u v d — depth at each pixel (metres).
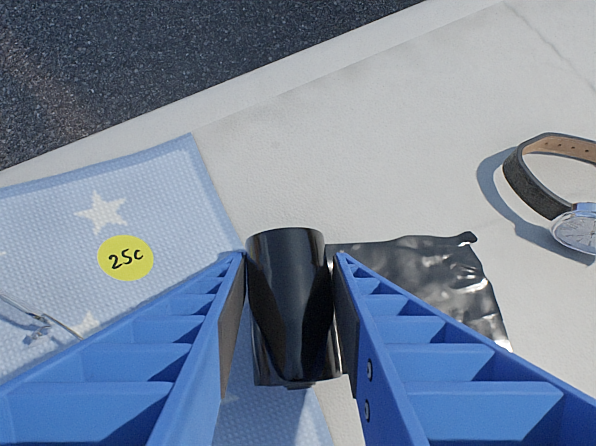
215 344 0.102
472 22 0.214
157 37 1.085
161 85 1.045
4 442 0.074
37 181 0.181
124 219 0.177
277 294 0.141
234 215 0.180
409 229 0.181
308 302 0.140
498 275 0.177
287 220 0.181
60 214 0.176
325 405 0.160
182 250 0.174
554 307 0.173
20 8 1.097
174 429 0.066
